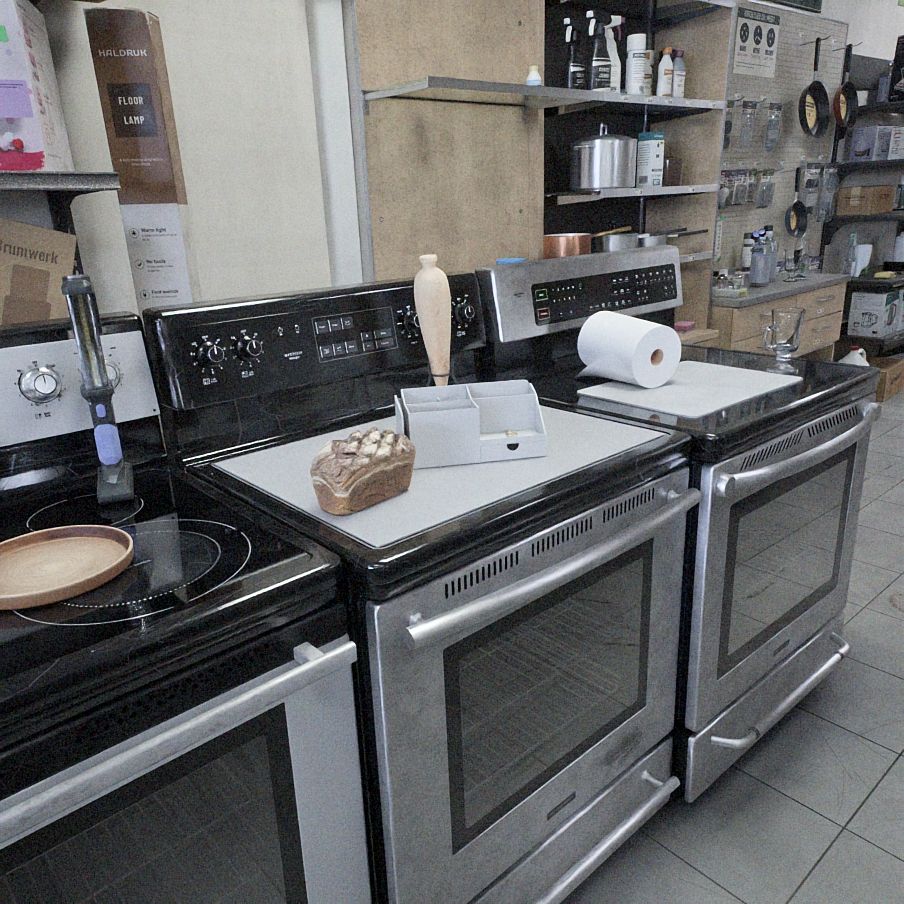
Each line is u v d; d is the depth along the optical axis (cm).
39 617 87.5
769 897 153.4
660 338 171.9
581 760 140.9
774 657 182.9
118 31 162.7
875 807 174.4
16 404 120.2
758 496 159.1
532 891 138.8
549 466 128.4
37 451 125.6
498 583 113.9
